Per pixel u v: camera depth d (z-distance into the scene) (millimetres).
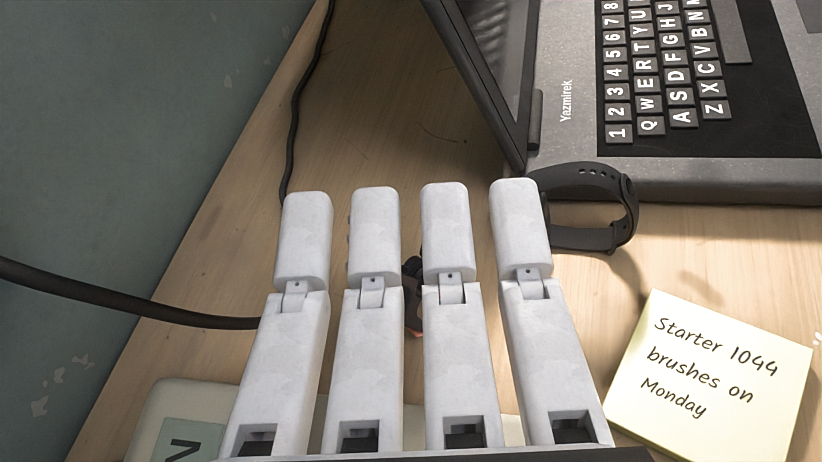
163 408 232
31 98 264
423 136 377
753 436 218
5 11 247
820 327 246
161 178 356
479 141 362
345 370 106
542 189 258
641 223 299
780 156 276
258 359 110
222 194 388
